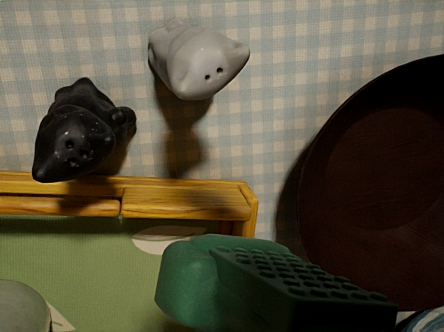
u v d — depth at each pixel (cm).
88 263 31.8
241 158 32.3
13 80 28.5
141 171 31.5
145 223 31.6
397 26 31.2
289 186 33.6
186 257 8.8
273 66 30.7
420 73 29.1
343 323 6.9
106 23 28.3
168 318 34.2
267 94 31.2
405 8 30.9
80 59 28.7
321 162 32.3
